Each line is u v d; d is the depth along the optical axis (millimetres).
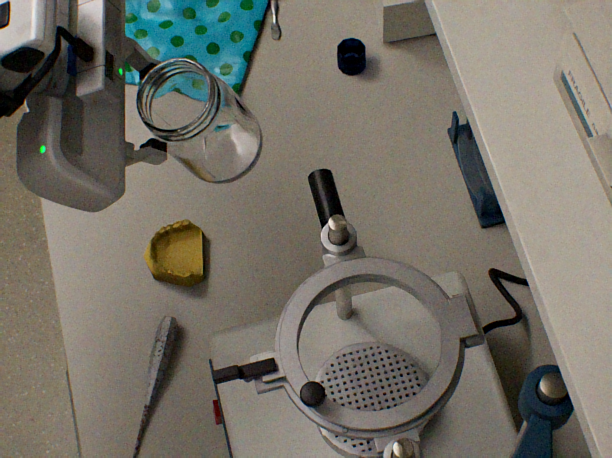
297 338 826
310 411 807
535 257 626
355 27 1270
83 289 1144
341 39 1264
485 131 663
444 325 823
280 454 954
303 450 954
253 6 1274
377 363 961
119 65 858
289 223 1166
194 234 1149
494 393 968
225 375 803
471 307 834
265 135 1214
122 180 884
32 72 909
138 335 1119
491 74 680
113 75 845
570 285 618
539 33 692
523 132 662
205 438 1070
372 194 1176
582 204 639
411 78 1237
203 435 1072
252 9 1273
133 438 1074
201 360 1105
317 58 1254
